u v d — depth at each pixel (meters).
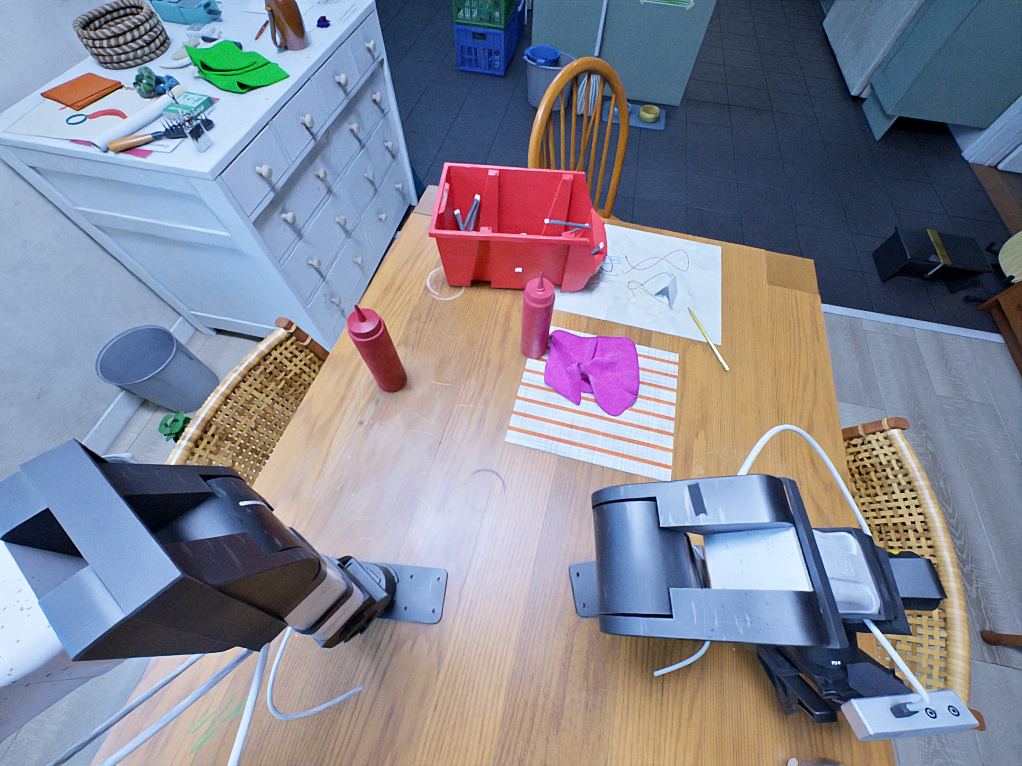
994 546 1.361
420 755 0.478
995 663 1.196
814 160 2.435
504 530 0.606
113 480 0.186
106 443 1.402
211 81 1.083
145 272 1.335
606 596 0.248
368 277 1.771
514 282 0.816
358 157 1.511
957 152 2.537
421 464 0.651
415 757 0.477
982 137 2.417
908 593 0.372
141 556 0.154
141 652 0.161
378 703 0.500
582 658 0.531
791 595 0.205
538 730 0.493
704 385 0.744
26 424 1.183
